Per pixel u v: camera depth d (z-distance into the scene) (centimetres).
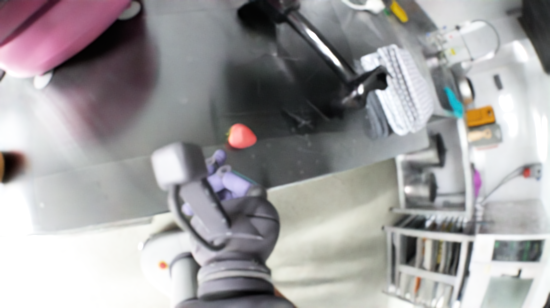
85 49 13.0
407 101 29.9
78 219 12.4
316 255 129.5
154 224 86.5
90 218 13.1
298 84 25.6
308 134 25.5
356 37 34.3
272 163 22.7
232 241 8.7
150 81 17.1
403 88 29.3
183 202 17.9
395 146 35.7
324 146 26.5
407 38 59.2
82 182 13.1
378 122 33.4
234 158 20.8
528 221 50.7
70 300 50.9
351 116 29.9
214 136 20.0
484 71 96.7
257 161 21.9
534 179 63.4
